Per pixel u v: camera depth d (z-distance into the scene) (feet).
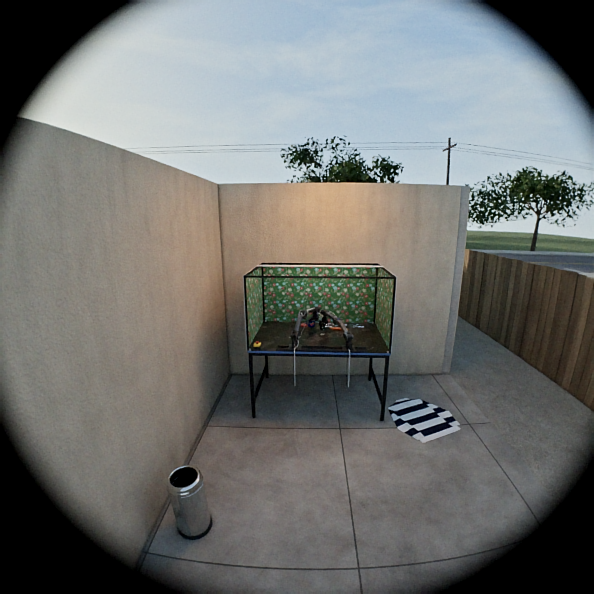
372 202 12.330
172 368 8.155
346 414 11.242
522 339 15.588
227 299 13.365
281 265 11.662
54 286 4.084
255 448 9.454
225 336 13.497
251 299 10.938
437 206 12.327
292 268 12.778
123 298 5.919
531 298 14.928
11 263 3.293
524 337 15.425
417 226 12.530
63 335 4.253
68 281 4.380
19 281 3.434
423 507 7.147
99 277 5.158
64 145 4.100
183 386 8.864
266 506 7.308
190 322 9.492
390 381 13.574
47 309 3.941
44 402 3.764
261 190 12.270
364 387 13.103
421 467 8.536
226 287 13.237
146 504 6.270
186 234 9.147
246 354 13.973
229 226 12.621
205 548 6.040
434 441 9.627
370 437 9.962
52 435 3.831
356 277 9.597
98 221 5.087
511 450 8.879
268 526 6.727
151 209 6.999
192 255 9.648
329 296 12.988
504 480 7.716
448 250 12.745
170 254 8.078
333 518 6.962
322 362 14.022
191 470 6.633
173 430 8.044
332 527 6.710
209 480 8.085
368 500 7.474
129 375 6.063
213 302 11.803
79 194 4.555
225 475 8.300
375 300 12.883
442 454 9.010
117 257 5.703
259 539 6.370
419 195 12.236
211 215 11.501
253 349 10.456
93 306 4.990
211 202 11.475
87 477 4.467
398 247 12.744
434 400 12.001
